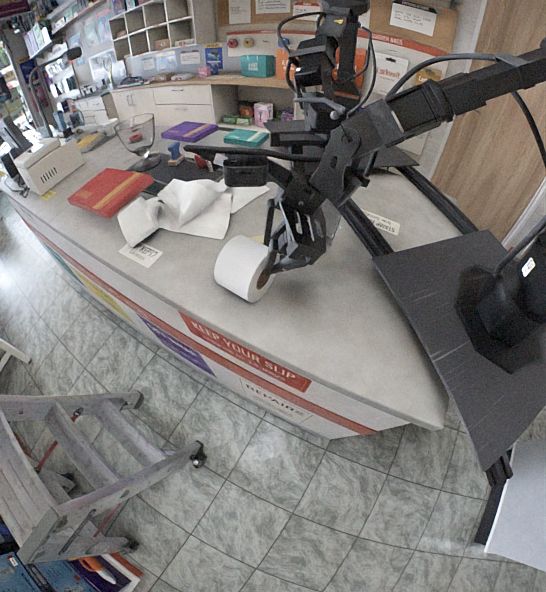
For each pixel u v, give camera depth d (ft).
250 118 6.164
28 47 6.094
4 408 1.455
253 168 0.803
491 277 1.061
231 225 1.689
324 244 0.926
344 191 0.819
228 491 2.993
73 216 1.865
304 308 1.315
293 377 1.519
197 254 1.542
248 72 5.250
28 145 2.141
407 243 1.593
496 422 0.790
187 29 5.026
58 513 0.939
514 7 1.595
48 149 1.973
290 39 4.567
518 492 1.851
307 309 1.312
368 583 1.938
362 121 0.670
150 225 1.524
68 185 2.230
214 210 1.686
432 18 2.697
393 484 2.923
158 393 3.850
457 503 2.512
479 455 0.721
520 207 4.774
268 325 1.262
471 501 2.465
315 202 0.950
